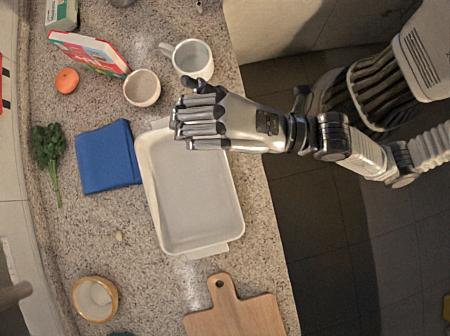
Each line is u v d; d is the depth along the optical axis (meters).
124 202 0.773
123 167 0.756
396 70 0.862
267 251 0.769
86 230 0.769
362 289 1.647
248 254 0.768
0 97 0.594
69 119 0.784
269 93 1.704
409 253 1.658
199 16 0.801
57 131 0.752
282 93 1.704
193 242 0.748
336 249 1.661
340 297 1.644
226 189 0.767
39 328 0.600
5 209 0.614
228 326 0.741
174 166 0.772
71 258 0.764
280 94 1.704
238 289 0.763
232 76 0.792
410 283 1.648
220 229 0.764
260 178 0.778
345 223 1.667
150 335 0.754
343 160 0.547
